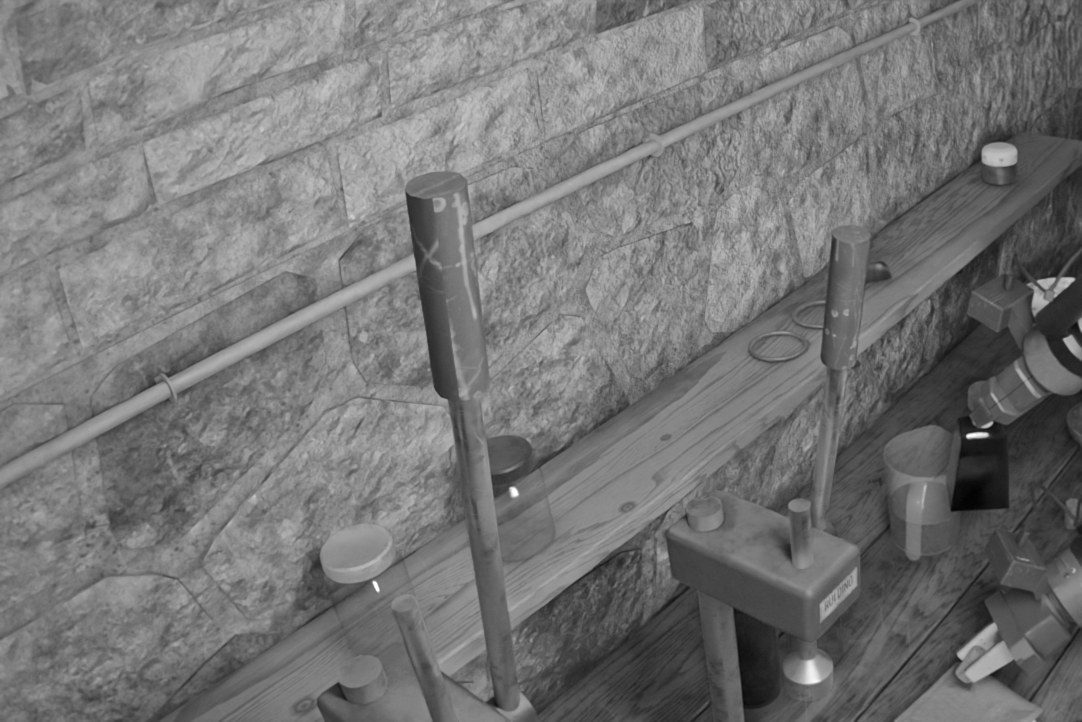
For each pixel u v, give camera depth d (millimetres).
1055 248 2207
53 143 720
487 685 1249
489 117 1041
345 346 997
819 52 1404
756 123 1343
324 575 1038
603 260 1209
